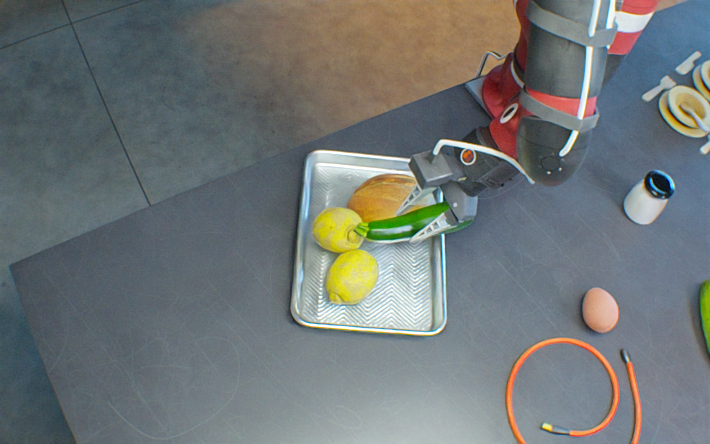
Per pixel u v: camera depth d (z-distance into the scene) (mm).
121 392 941
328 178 1193
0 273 1906
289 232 1126
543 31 690
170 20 2567
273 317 1039
